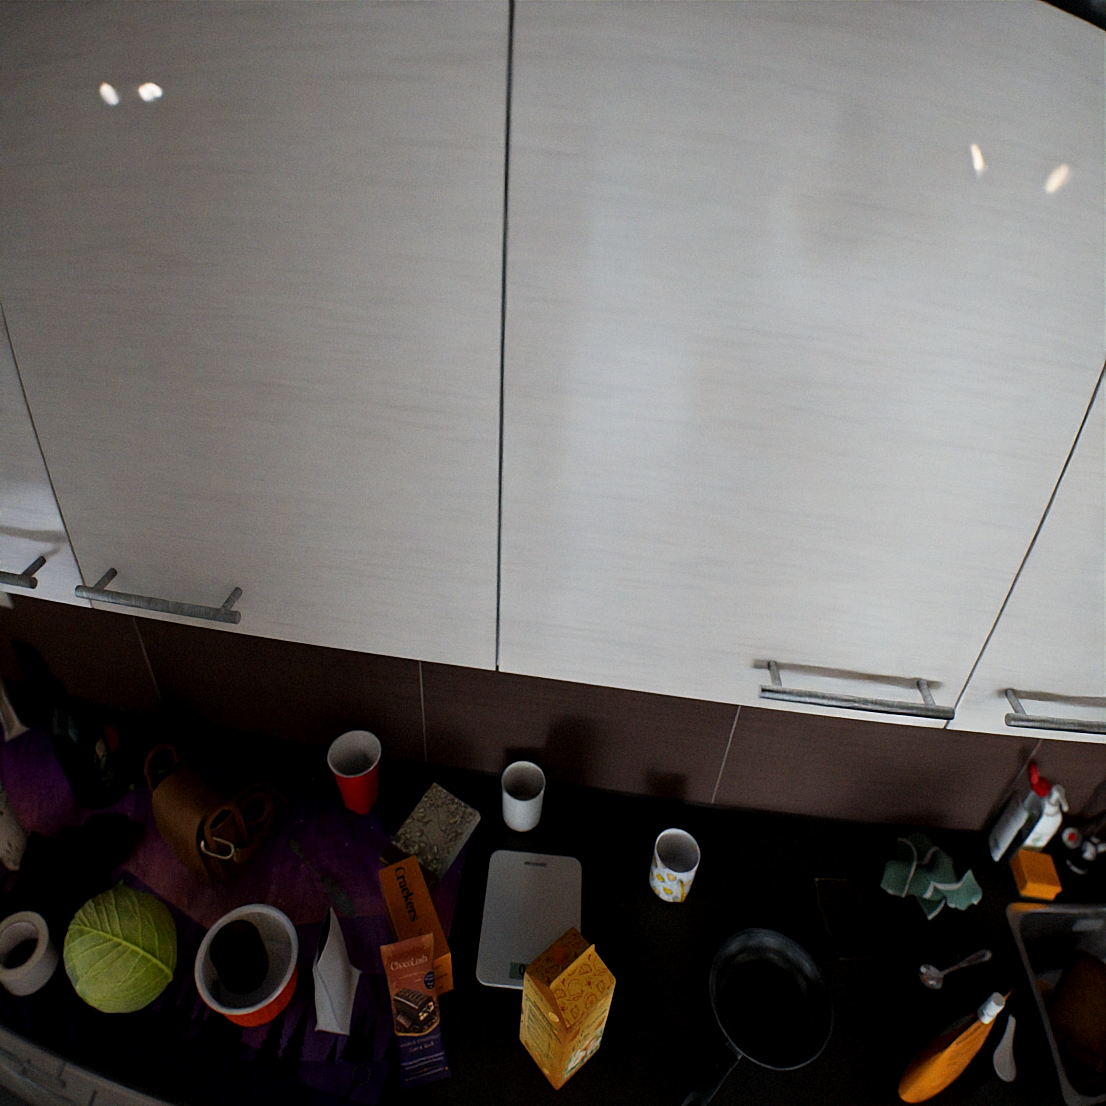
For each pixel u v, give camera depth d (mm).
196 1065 850
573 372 522
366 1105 842
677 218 458
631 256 474
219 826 1017
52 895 1001
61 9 413
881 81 398
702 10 392
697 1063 916
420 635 679
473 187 462
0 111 453
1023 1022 951
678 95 419
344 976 911
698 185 446
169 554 663
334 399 557
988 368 481
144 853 1099
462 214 472
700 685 671
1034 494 526
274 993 877
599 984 811
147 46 428
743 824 1252
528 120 437
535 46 413
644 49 407
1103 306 444
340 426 569
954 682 634
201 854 1027
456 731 1258
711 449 542
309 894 1079
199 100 446
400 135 449
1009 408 494
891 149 417
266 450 589
